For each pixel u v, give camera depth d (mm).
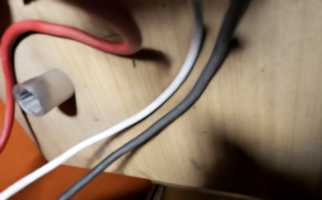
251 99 150
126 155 258
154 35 152
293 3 110
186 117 185
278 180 183
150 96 187
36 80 192
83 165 323
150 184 777
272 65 132
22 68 242
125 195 619
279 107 145
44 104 189
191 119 184
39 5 179
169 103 183
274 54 128
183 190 696
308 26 113
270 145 166
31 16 190
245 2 73
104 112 227
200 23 110
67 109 253
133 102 201
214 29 133
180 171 233
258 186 197
